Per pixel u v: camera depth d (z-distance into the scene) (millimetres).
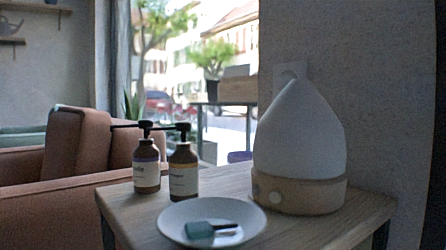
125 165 637
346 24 420
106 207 333
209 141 1978
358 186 418
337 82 441
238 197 370
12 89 2084
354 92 418
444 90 308
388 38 368
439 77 312
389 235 377
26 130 1670
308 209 301
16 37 1918
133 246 242
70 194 502
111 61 2200
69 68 2356
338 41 435
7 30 1909
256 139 347
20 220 438
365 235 290
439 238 314
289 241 250
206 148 1855
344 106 433
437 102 316
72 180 523
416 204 345
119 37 2284
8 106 2074
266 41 571
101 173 576
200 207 293
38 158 897
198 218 282
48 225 472
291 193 303
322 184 299
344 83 431
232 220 278
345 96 431
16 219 434
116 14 2204
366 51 397
